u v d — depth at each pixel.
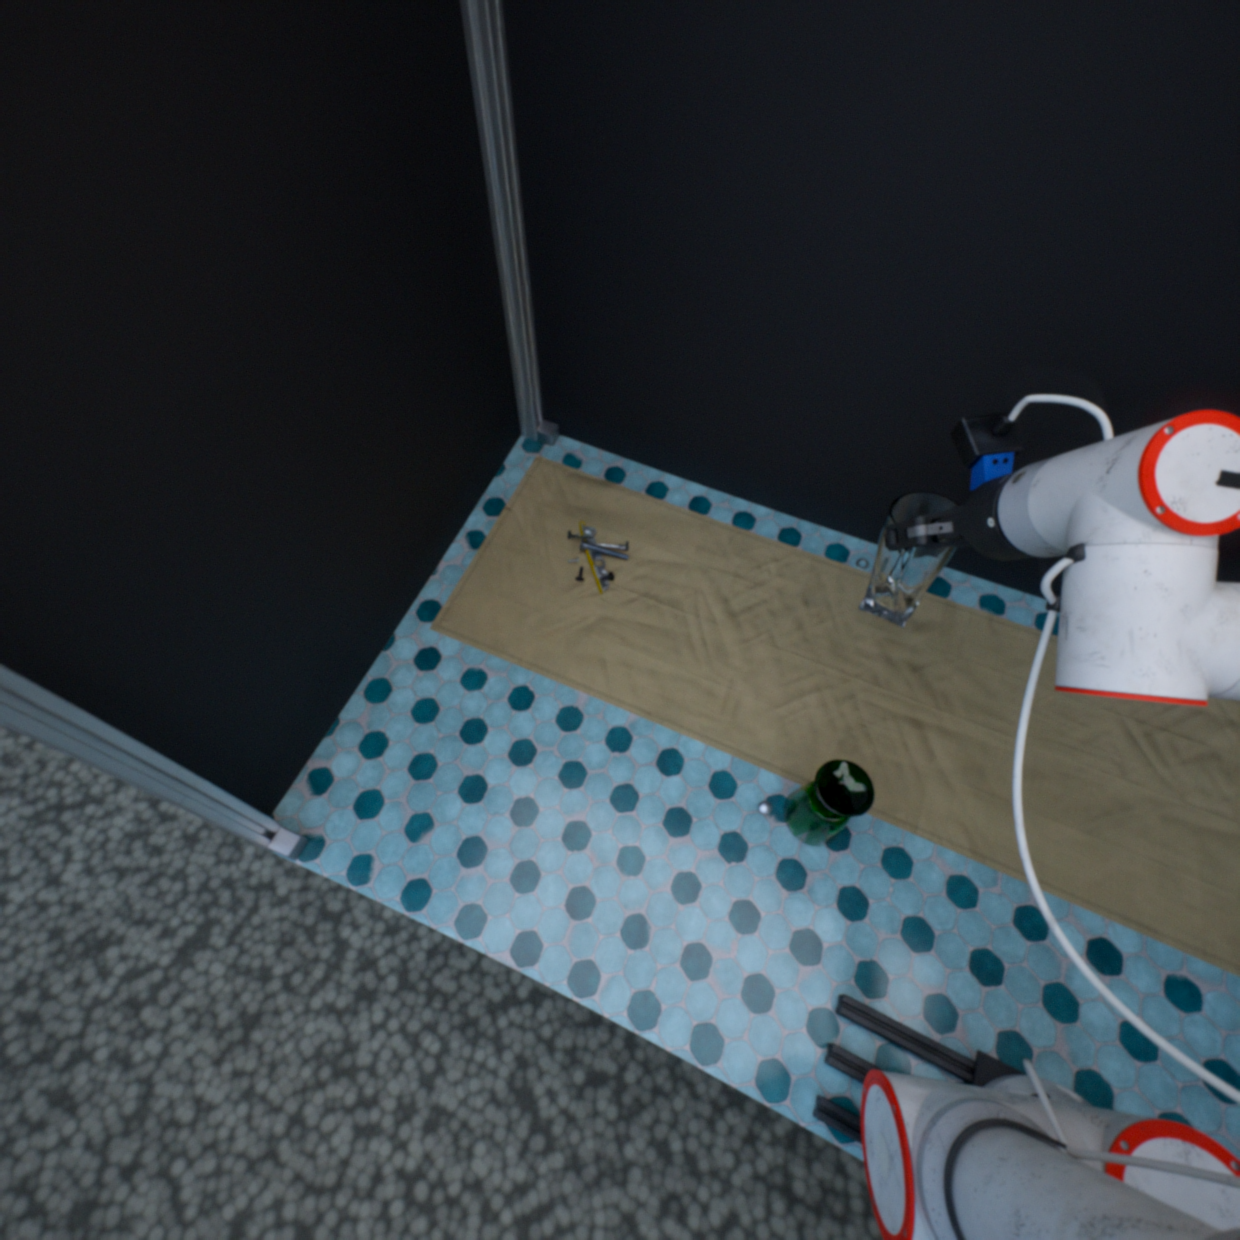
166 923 1.681
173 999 1.618
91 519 0.582
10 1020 1.607
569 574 1.156
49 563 0.566
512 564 1.163
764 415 1.059
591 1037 1.586
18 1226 1.469
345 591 0.939
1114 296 0.770
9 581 0.545
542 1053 1.573
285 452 0.745
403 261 0.813
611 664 1.087
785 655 1.097
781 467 1.129
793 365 0.972
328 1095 1.544
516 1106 1.535
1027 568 1.107
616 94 0.799
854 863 0.968
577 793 1.001
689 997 0.897
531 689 1.068
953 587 1.154
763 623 1.121
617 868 0.959
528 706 1.056
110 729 0.635
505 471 1.246
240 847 1.750
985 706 1.066
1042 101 0.671
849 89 0.714
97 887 1.715
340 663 0.995
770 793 1.005
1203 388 0.812
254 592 0.780
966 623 1.125
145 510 0.622
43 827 1.773
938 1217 0.604
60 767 1.834
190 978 1.635
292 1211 1.470
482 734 1.037
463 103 0.822
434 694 1.063
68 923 1.684
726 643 1.105
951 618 1.129
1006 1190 0.534
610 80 0.791
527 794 1.000
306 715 0.967
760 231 0.848
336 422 0.801
